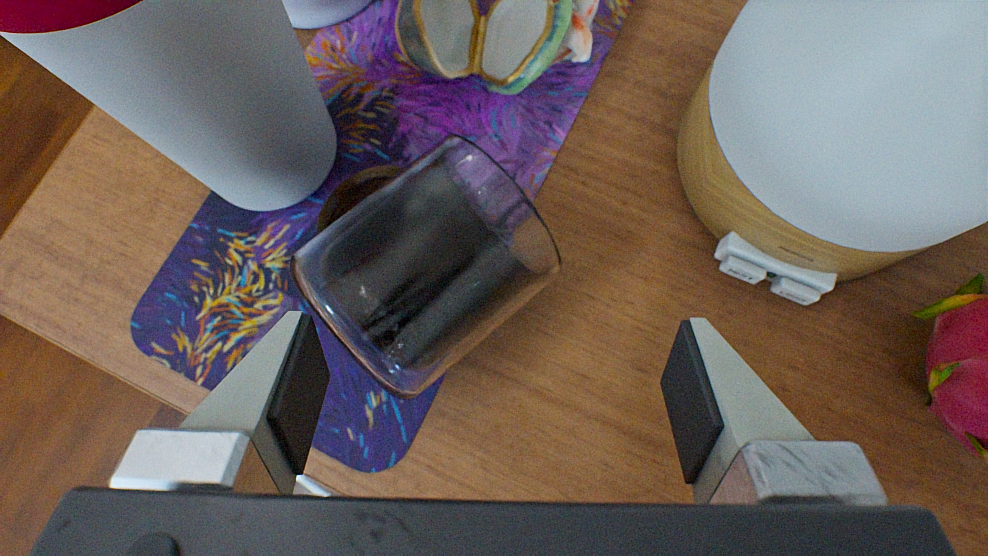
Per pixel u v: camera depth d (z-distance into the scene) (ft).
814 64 0.626
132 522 0.231
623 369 0.886
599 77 1.034
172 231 0.973
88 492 0.241
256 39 0.626
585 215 0.960
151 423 3.527
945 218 0.634
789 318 0.901
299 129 0.805
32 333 3.712
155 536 0.221
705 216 0.892
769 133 0.675
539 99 1.021
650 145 0.993
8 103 4.225
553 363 0.892
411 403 0.877
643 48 1.049
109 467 3.458
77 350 0.919
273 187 0.869
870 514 0.232
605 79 1.033
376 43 1.064
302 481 1.173
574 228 0.954
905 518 0.230
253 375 0.357
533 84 1.030
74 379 3.618
